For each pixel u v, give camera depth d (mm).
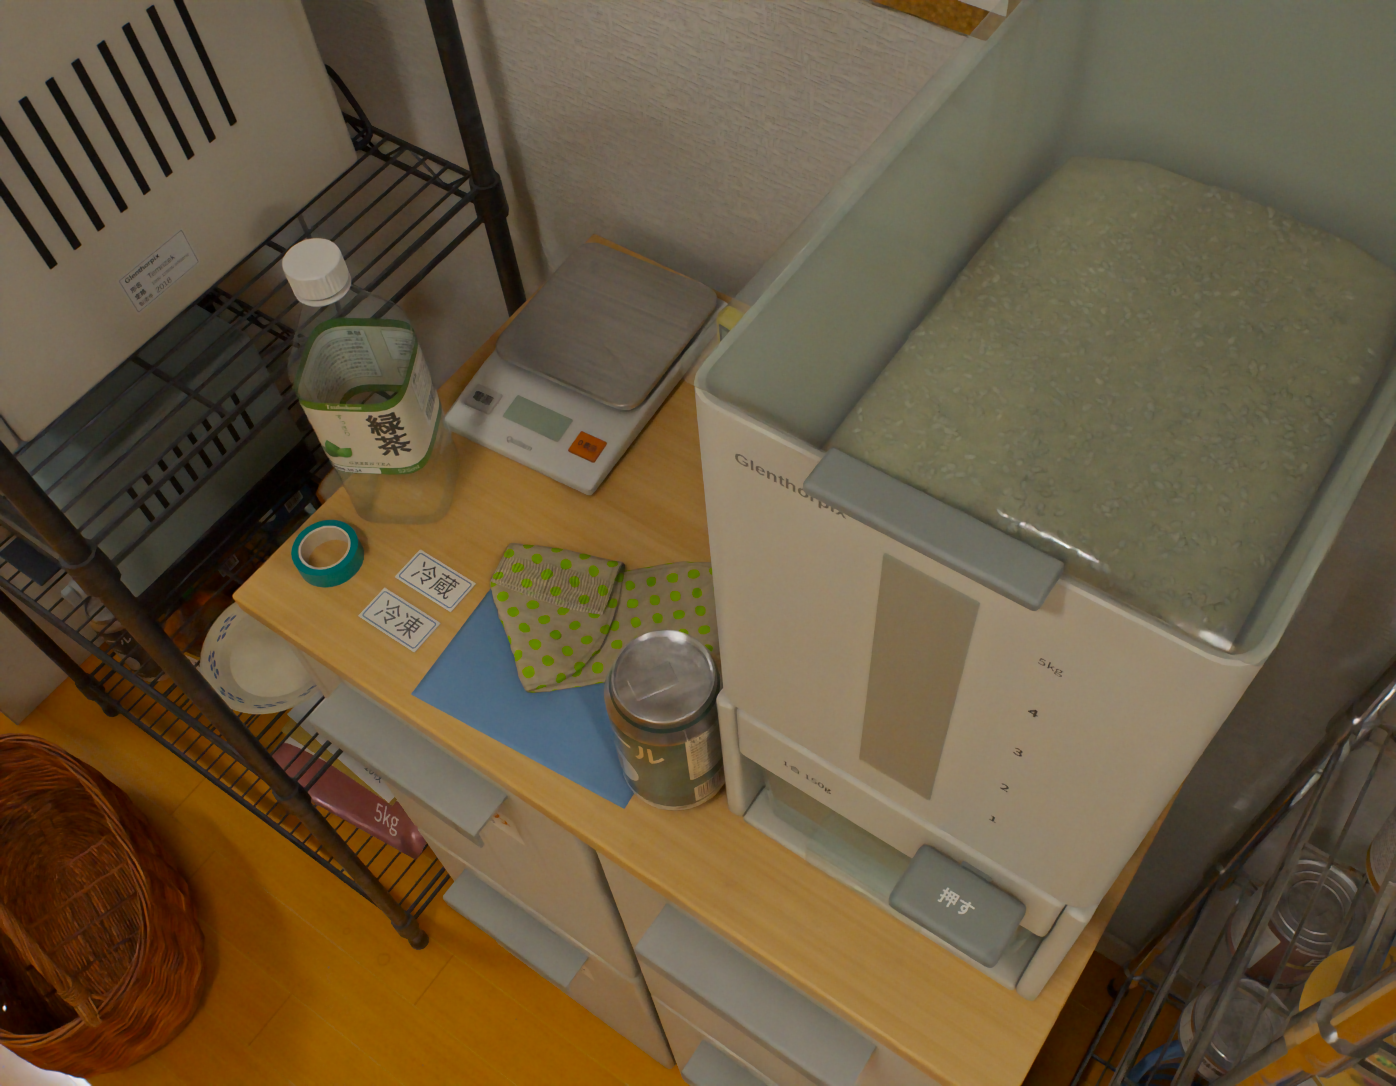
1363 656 873
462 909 1186
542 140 994
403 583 845
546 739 778
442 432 844
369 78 1074
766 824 732
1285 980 1045
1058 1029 1489
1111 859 496
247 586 851
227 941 1607
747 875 726
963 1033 673
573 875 896
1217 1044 1003
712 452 440
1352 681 899
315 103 923
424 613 830
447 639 820
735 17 782
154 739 1763
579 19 866
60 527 791
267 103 887
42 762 1642
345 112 1139
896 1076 756
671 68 848
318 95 922
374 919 1609
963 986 686
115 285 854
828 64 765
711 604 819
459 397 907
